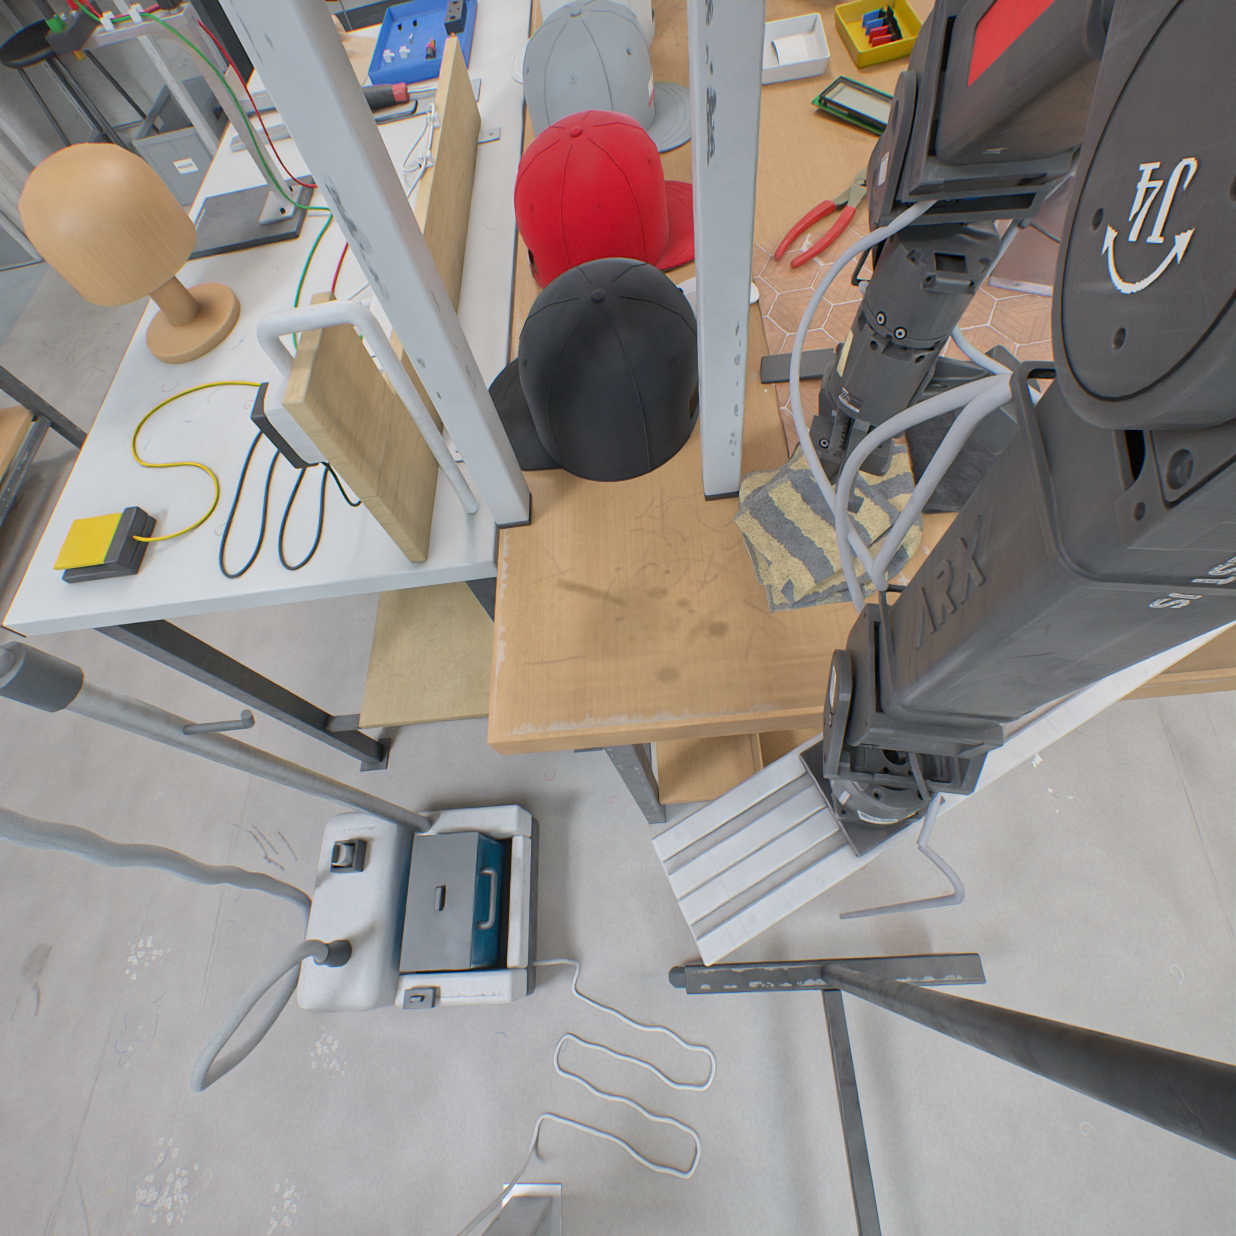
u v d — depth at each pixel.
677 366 0.529
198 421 0.820
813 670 0.485
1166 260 0.080
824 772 0.342
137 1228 1.114
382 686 1.218
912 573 0.507
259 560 0.696
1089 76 0.149
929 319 0.325
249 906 1.334
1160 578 0.125
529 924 1.140
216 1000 1.261
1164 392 0.079
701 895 0.392
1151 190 0.084
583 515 0.587
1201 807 1.125
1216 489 0.088
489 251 0.878
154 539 0.720
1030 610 0.151
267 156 0.944
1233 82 0.071
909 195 0.274
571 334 0.521
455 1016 1.177
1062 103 0.169
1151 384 0.082
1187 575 0.122
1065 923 1.084
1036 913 1.097
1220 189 0.072
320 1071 1.174
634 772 0.872
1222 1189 0.913
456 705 1.173
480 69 1.122
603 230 0.645
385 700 1.203
